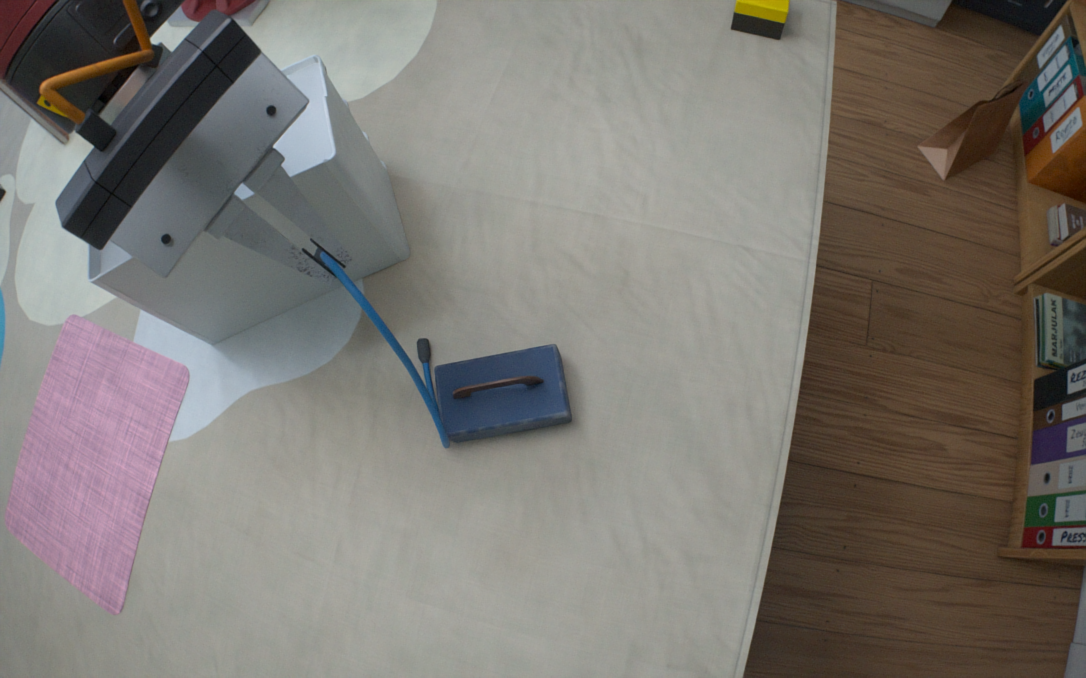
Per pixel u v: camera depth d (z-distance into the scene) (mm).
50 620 475
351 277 609
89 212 203
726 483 557
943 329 1487
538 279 621
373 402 577
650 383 587
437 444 565
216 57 221
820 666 1220
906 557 1300
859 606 1265
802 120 692
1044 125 1469
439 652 500
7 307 605
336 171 454
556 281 621
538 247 633
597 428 573
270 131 305
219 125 282
